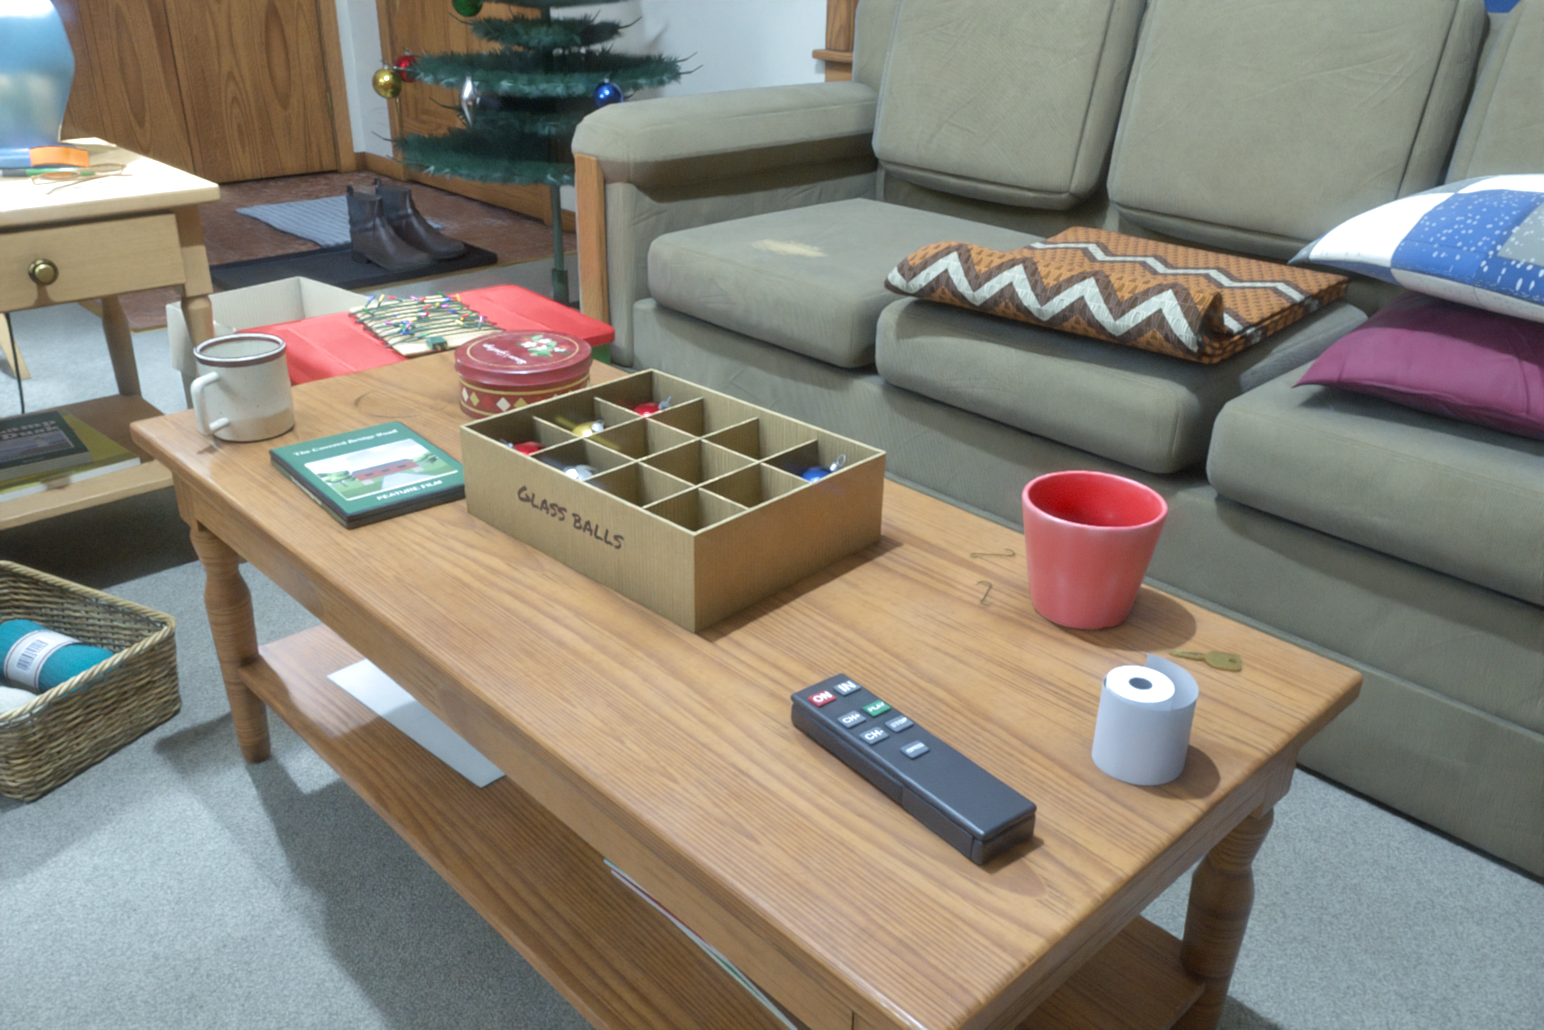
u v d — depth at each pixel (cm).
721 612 97.2
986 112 221.2
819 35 303.2
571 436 112.3
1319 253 138.4
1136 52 209.1
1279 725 86.3
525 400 132.5
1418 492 129.7
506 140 316.7
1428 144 175.3
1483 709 134.6
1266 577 148.7
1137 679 80.9
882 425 187.6
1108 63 207.7
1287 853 138.7
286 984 118.9
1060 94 211.4
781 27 311.3
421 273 347.7
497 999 117.7
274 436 129.0
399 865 133.8
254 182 460.6
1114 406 153.5
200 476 120.2
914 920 68.7
